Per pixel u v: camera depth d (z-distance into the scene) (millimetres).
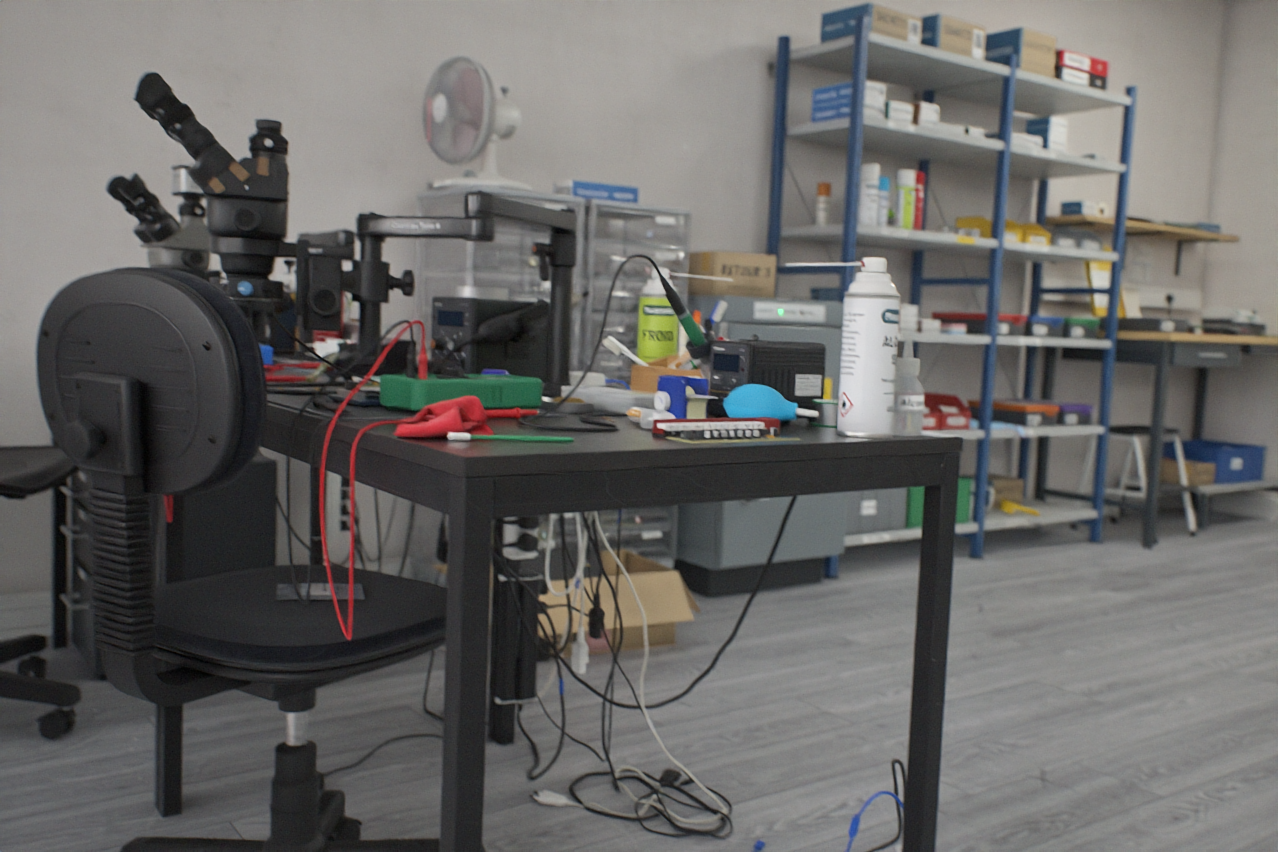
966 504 4379
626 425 1358
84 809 1952
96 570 1314
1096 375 5556
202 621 1401
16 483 2228
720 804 2038
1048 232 4614
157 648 1420
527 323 1897
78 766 2128
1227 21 5900
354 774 2135
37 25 2821
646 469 1118
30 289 2866
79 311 1323
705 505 3575
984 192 4943
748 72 4124
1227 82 5904
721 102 4066
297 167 3218
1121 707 2713
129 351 1282
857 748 2371
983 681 2866
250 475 2739
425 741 2311
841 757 2318
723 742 2372
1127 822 2072
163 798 1926
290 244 1556
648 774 2163
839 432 1345
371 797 2038
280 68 3165
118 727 2326
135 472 1263
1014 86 4264
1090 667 3030
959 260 4814
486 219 1528
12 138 2813
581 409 1495
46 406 1389
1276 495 5741
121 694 2519
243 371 1219
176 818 1929
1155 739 2508
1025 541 4836
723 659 2955
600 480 1088
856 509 4032
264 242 1525
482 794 1043
